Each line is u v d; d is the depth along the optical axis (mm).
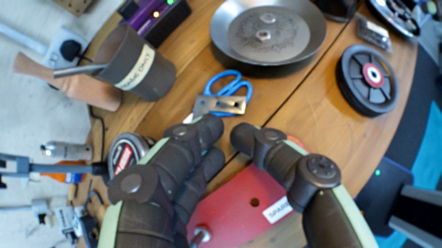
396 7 76
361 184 106
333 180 55
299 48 141
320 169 62
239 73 164
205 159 105
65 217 300
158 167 56
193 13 221
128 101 226
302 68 148
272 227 129
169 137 76
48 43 147
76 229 268
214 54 187
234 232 132
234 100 155
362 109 113
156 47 221
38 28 104
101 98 193
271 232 128
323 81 138
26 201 210
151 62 149
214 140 95
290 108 146
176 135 77
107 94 202
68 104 286
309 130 136
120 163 154
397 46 101
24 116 163
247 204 134
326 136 129
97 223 286
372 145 109
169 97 196
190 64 196
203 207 147
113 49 148
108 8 216
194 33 207
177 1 183
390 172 477
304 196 63
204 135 87
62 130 305
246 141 104
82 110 340
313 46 125
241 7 170
